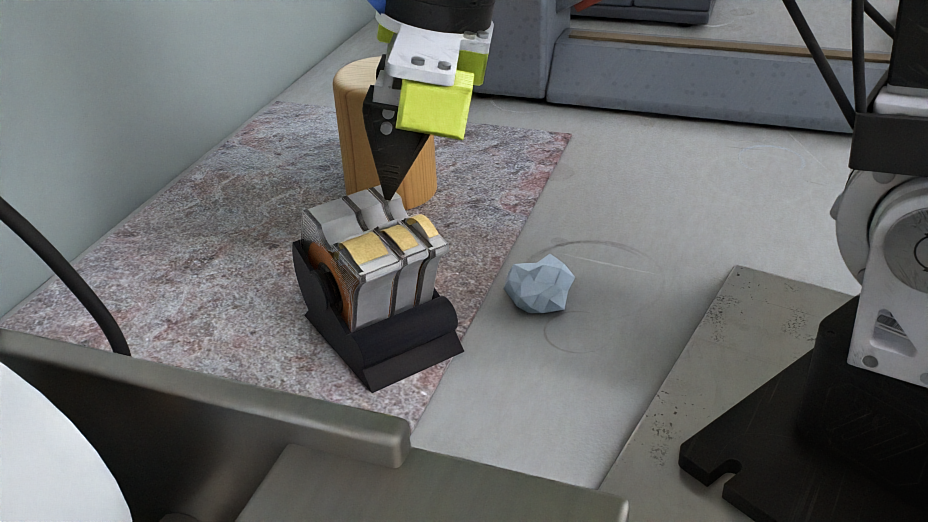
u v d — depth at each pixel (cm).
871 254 34.3
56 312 55.5
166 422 30.4
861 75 31.0
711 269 57.0
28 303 56.4
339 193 66.7
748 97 72.9
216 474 31.1
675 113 75.0
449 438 45.4
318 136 75.1
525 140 73.0
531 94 78.4
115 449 32.3
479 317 53.7
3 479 24.1
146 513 34.0
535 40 75.6
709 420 44.3
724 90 73.5
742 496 39.1
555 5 76.6
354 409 28.2
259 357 51.0
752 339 49.4
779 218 61.8
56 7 56.6
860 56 30.7
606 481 41.2
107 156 63.2
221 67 74.7
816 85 71.6
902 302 34.6
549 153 70.9
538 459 44.0
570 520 25.8
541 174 68.0
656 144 72.0
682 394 45.9
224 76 75.3
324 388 48.6
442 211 63.9
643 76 75.5
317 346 51.7
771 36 91.2
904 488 38.2
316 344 51.8
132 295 56.7
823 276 55.9
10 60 53.8
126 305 55.8
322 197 66.3
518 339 51.9
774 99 72.3
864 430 38.9
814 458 40.7
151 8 65.2
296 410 28.3
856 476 39.7
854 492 39.0
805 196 64.2
